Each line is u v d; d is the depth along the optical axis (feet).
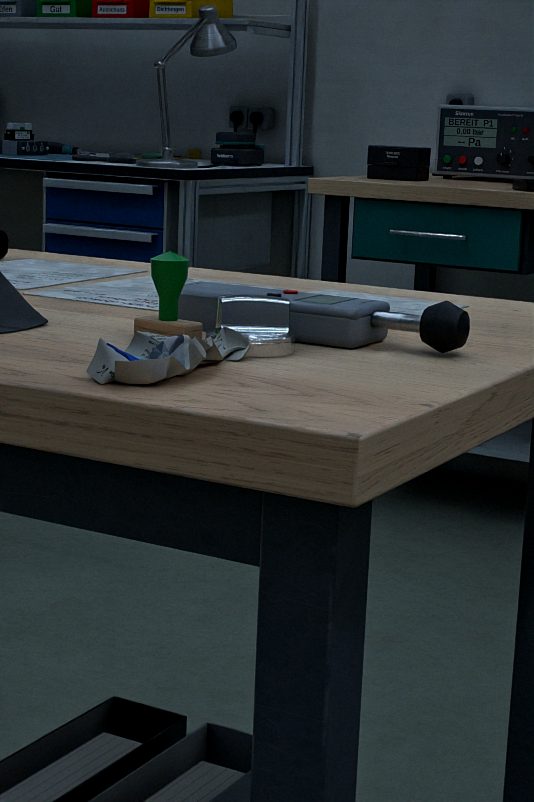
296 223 14.753
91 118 15.989
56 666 9.064
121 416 2.710
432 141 14.081
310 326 3.404
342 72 14.433
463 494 13.613
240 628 9.860
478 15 13.662
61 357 3.114
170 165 12.798
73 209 13.399
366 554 2.811
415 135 14.157
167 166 12.797
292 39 14.205
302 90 14.324
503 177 12.619
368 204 11.866
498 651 9.632
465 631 9.982
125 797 3.761
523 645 4.272
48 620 9.861
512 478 14.213
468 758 8.004
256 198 14.301
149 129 15.643
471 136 12.693
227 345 3.215
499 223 11.343
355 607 2.798
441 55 13.902
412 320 3.364
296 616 2.744
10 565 10.991
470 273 14.098
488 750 8.115
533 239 11.436
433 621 10.154
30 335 3.388
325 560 2.694
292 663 2.765
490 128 12.598
